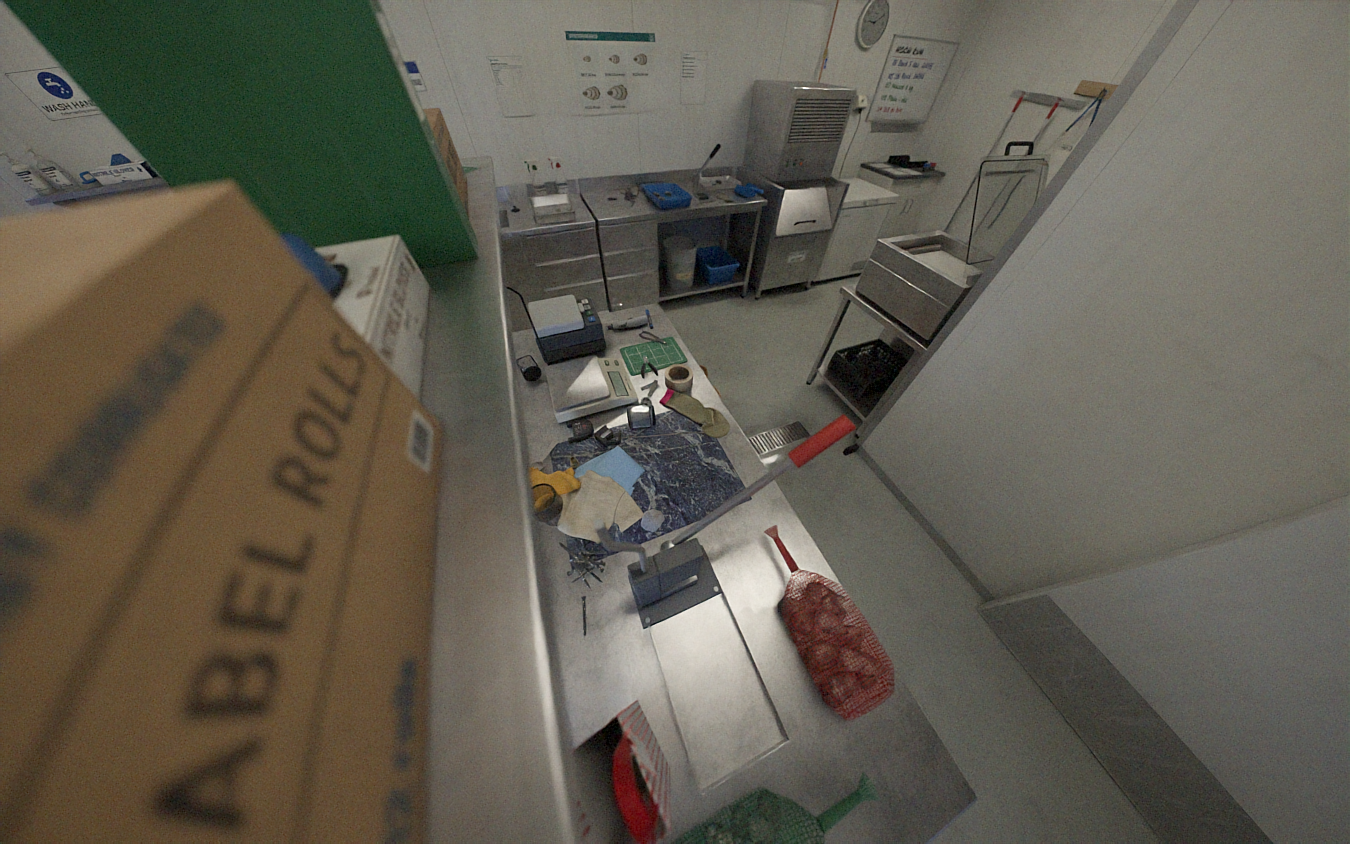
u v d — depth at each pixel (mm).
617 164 2574
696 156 2746
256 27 286
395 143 385
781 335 2910
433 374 343
